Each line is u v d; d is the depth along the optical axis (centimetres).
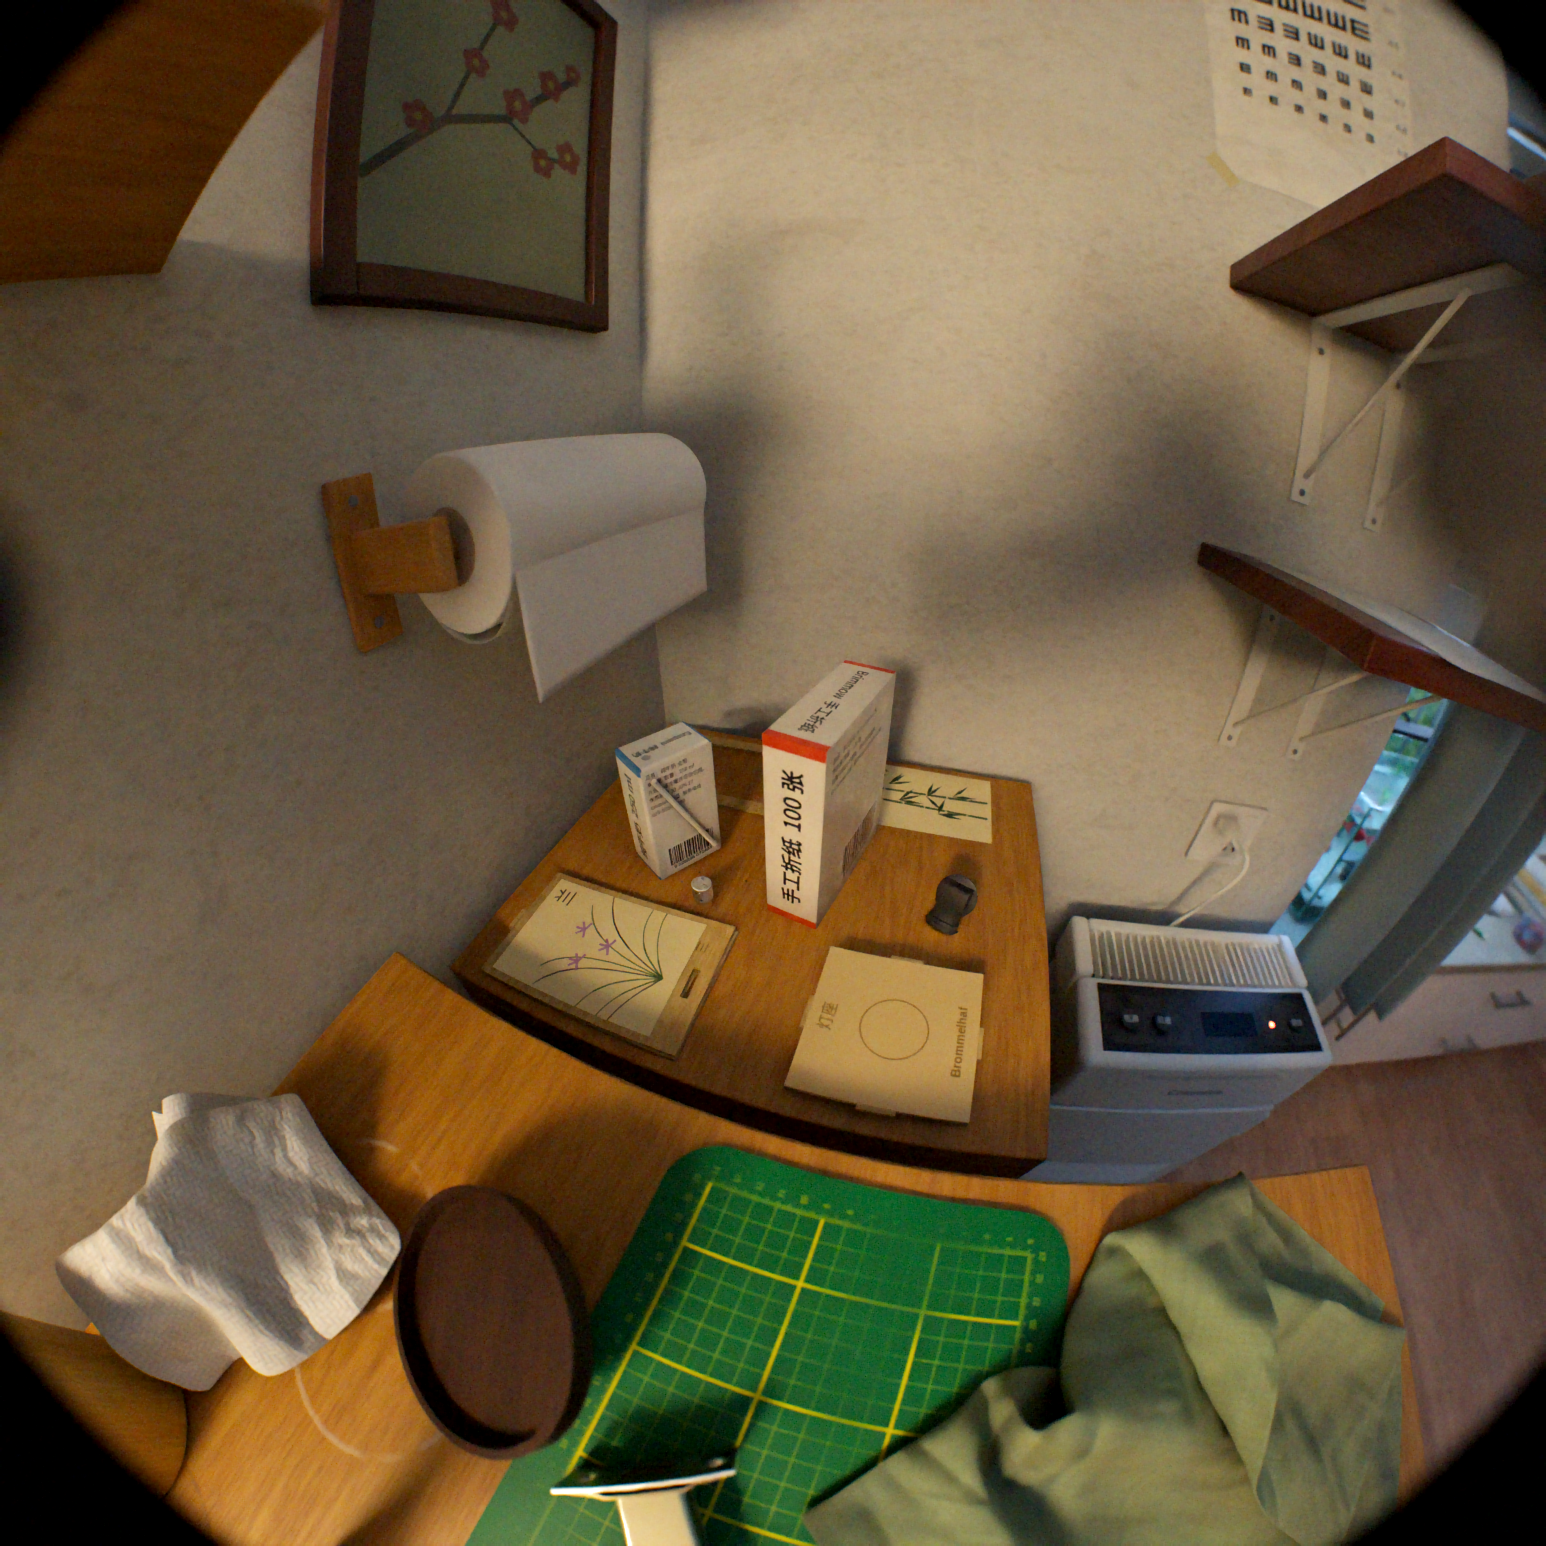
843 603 50.0
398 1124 16.4
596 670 48.2
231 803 16.3
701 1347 10.4
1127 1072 35.7
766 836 33.3
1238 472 31.0
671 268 36.7
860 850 41.0
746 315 38.0
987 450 38.7
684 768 36.6
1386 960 32.2
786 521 47.5
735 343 39.7
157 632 11.7
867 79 22.2
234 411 12.4
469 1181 15.1
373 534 20.0
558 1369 7.5
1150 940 48.0
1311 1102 58.2
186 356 9.1
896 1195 16.1
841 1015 28.2
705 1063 26.5
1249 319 23.8
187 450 10.9
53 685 7.3
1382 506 24.8
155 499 10.2
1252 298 22.7
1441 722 29.6
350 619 22.3
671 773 36.0
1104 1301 10.1
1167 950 46.6
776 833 32.7
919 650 49.9
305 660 20.1
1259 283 20.3
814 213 31.2
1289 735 39.5
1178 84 14.0
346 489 19.5
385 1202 12.9
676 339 40.6
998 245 28.7
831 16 18.5
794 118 25.9
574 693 45.5
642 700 57.7
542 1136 17.8
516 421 30.9
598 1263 13.1
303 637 19.7
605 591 28.7
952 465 40.3
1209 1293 8.1
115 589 9.4
